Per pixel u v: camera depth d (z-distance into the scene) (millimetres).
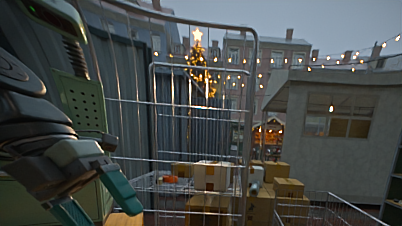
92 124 805
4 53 324
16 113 290
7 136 290
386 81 3537
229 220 1919
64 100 764
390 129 3773
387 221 3025
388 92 3621
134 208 321
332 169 3918
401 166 2839
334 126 3871
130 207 316
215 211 1499
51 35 2567
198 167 1269
